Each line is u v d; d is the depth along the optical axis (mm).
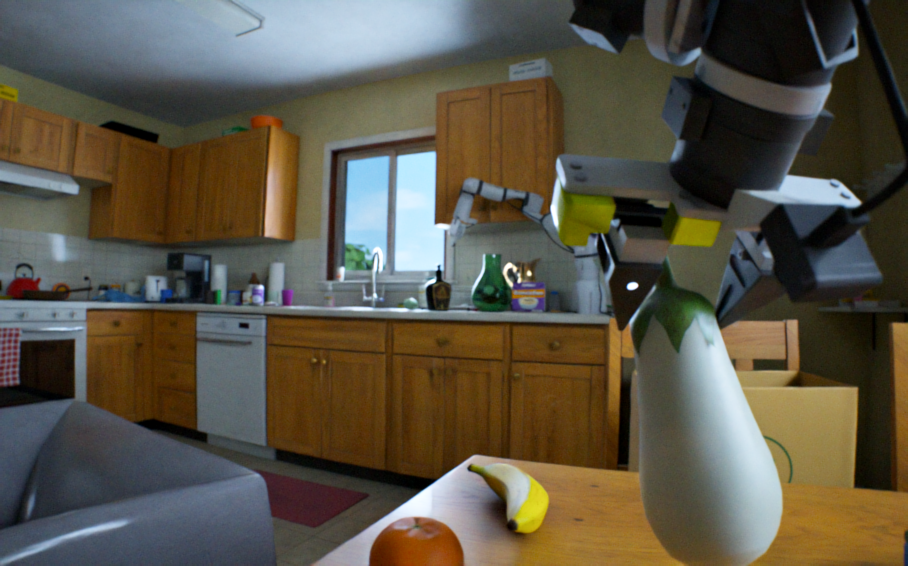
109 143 3270
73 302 2765
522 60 2970
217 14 2352
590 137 2791
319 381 2718
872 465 2069
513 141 2635
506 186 2641
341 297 3382
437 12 2523
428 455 2447
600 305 2157
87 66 2933
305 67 3153
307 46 2872
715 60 194
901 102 137
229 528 573
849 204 233
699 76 206
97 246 3508
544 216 2386
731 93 190
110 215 3319
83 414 884
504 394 2320
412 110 3260
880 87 1971
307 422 2751
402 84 3301
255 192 3356
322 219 3497
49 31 2496
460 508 481
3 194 2893
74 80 3120
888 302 1803
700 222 222
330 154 3505
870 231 2153
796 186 242
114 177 3337
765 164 201
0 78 2853
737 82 187
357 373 2629
